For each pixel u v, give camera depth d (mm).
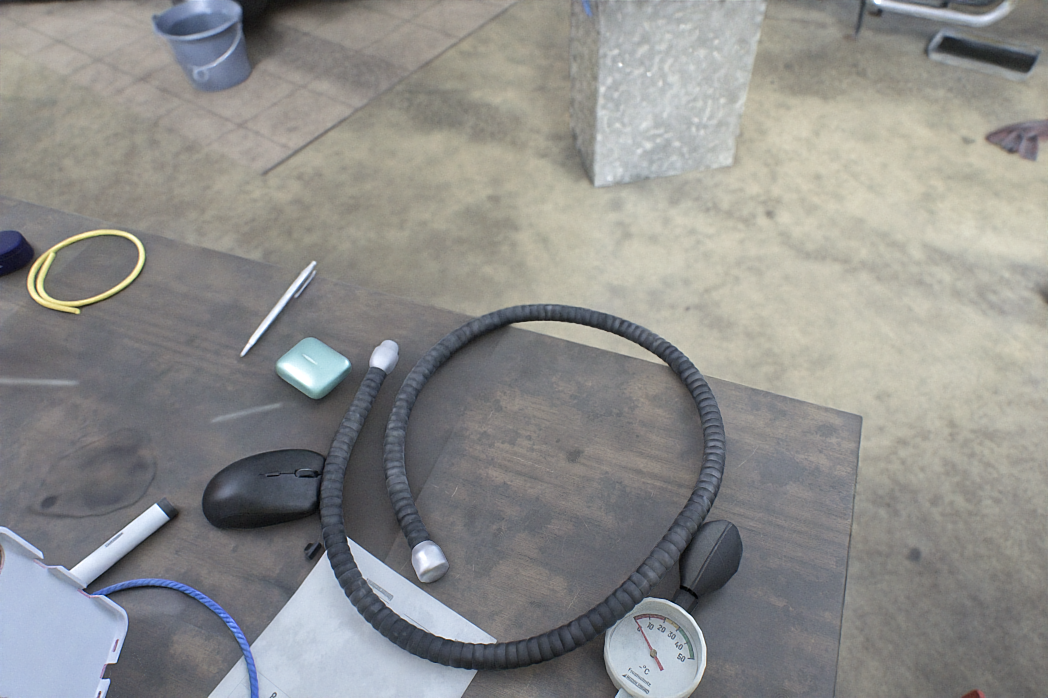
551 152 2304
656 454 586
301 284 728
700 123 2074
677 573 521
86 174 2359
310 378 625
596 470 579
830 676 471
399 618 495
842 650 1287
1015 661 1261
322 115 2513
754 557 526
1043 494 1460
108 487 592
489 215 2118
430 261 2003
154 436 623
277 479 552
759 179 2161
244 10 2790
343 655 495
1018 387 1631
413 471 587
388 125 2453
